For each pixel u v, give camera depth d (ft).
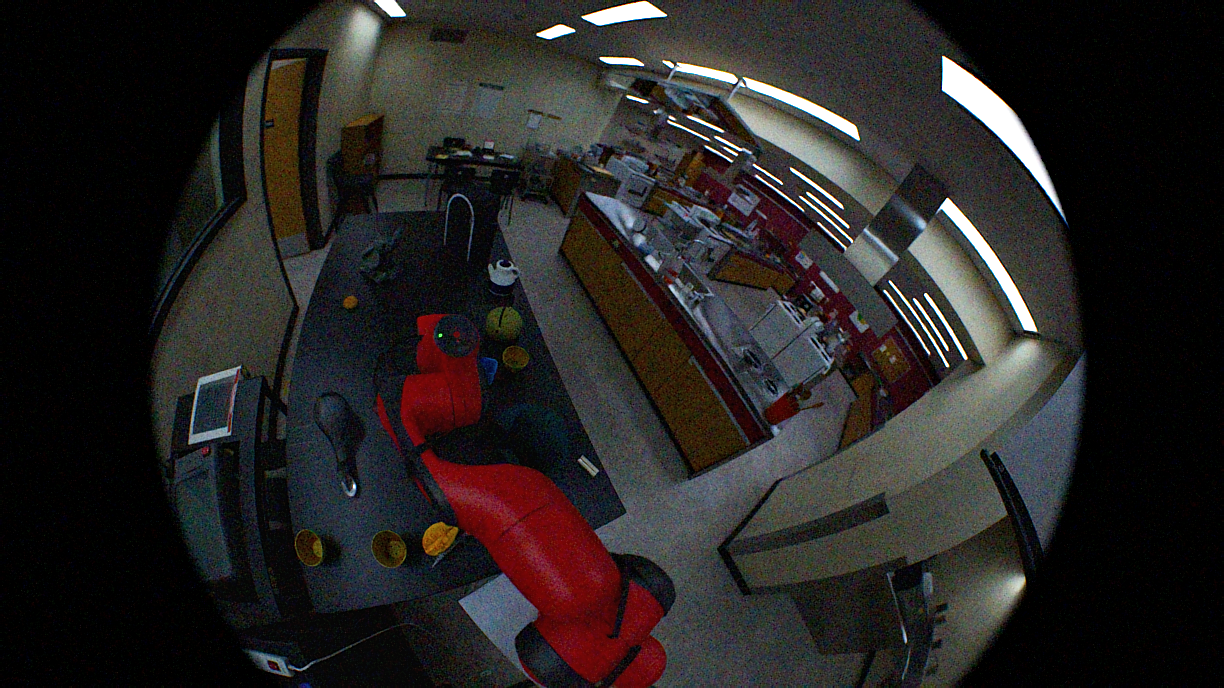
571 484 2.763
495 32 5.510
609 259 8.359
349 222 3.262
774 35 1.688
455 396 1.164
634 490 6.131
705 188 32.135
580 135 13.101
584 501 2.703
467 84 7.474
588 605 0.579
